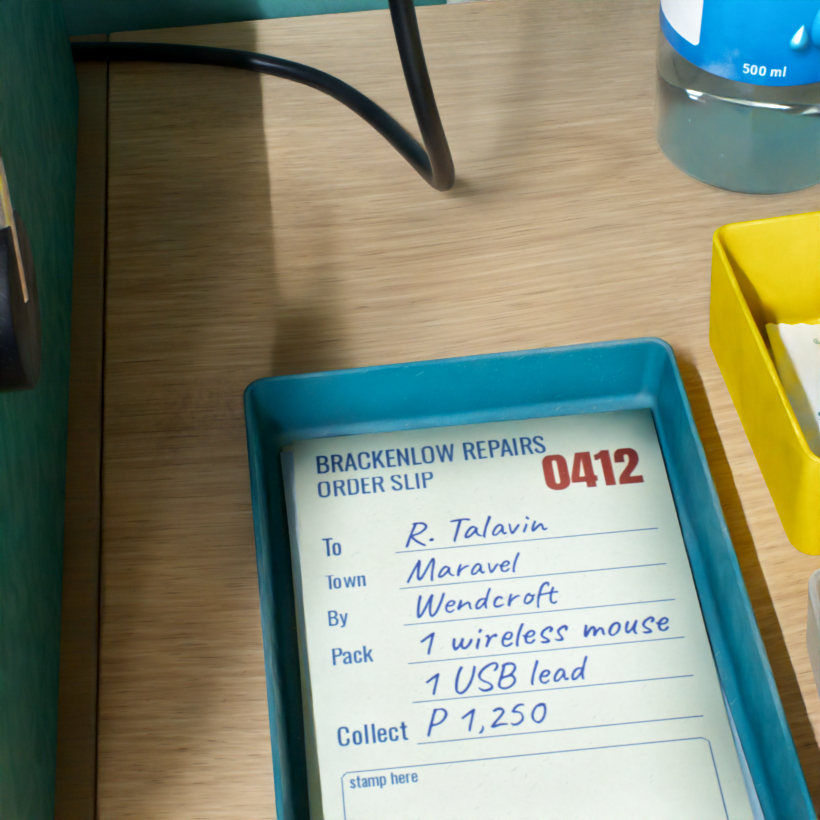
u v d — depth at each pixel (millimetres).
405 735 419
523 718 421
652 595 444
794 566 454
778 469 453
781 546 458
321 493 469
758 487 471
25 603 392
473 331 513
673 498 467
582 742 416
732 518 465
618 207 547
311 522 463
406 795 408
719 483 473
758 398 460
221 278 531
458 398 484
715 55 513
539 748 416
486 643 436
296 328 516
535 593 445
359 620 442
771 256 490
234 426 491
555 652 434
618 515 461
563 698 425
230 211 551
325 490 470
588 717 421
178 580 456
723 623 437
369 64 599
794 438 433
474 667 431
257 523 440
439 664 432
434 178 514
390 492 469
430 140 486
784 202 546
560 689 426
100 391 502
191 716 429
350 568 452
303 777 415
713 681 427
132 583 456
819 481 430
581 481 469
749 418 473
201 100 588
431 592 447
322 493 469
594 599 444
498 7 618
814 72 511
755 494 470
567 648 434
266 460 478
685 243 535
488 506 464
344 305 522
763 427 461
